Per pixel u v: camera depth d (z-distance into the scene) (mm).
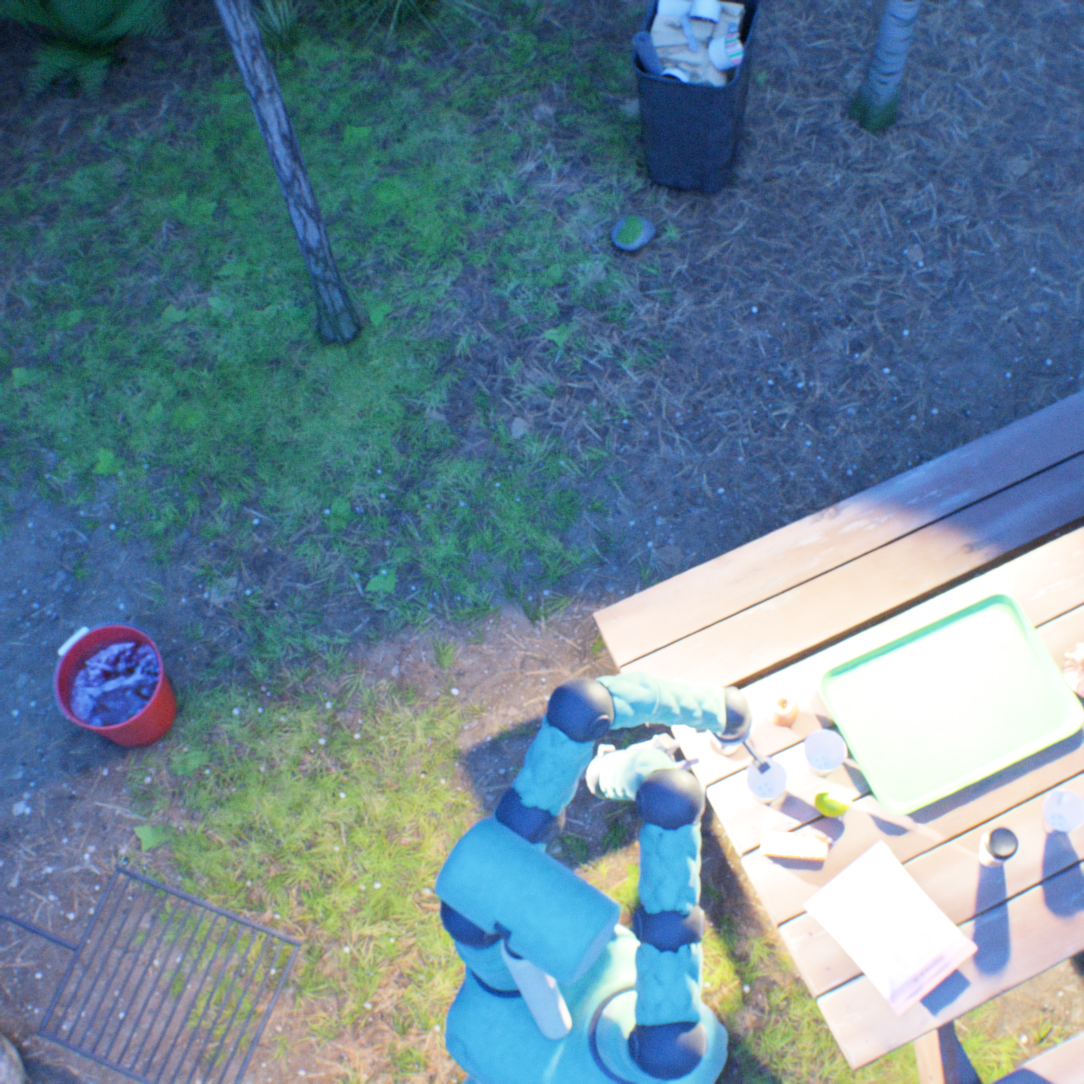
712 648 3419
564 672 3878
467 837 1841
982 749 2943
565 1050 2506
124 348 4403
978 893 2825
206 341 4391
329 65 4822
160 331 4419
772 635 3422
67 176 4706
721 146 4282
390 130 4684
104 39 4658
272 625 3989
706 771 2967
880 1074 3398
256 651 3959
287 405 4278
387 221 4529
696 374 4227
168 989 3265
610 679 2394
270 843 3736
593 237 4452
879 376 4185
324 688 3905
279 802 3779
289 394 4290
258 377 4322
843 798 2871
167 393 4323
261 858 3721
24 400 4351
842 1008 2753
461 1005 2567
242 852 3730
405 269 4450
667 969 2287
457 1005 2573
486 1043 2527
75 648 3747
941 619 3047
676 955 2292
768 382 4200
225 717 3888
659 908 2295
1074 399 3627
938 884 2838
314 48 4861
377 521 4098
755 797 2867
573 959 1778
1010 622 3052
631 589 3964
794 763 2961
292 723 3867
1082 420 3601
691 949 2297
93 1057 3209
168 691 3789
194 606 4027
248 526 4119
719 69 4105
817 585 3467
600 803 3724
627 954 2578
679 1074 2306
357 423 4234
